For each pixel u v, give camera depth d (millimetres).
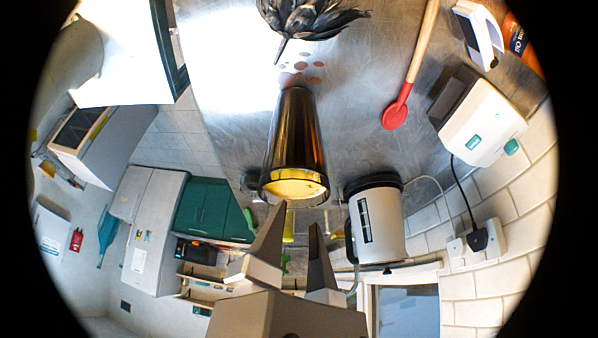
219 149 345
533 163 119
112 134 776
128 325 1144
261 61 196
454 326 192
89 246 1245
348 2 130
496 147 146
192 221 1848
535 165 114
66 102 884
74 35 102
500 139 132
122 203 1719
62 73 109
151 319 1354
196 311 1511
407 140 302
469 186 291
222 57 188
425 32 129
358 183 420
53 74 88
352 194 441
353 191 440
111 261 1617
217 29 156
